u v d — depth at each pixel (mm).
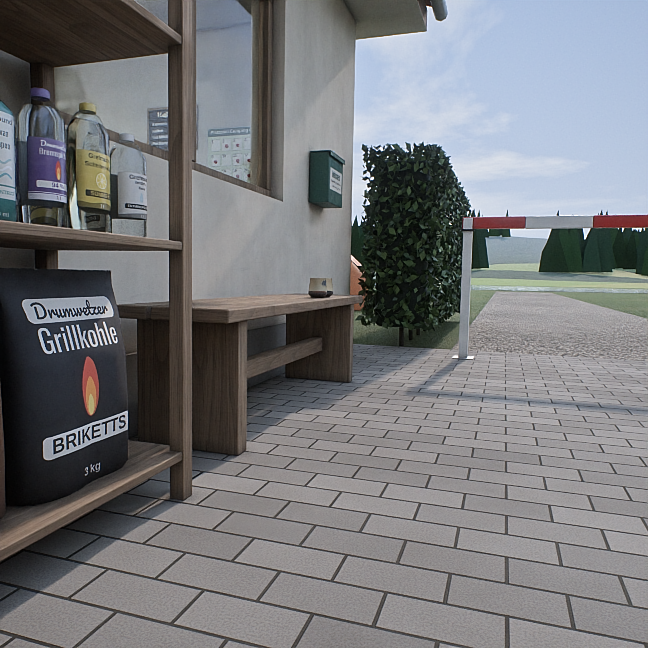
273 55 2934
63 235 923
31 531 891
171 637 818
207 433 1669
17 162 963
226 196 2377
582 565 1049
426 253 4162
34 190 957
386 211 4157
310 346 2670
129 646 797
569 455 1712
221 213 2342
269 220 2818
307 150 3301
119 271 1739
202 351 1654
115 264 1720
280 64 2926
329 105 3661
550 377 3093
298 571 1008
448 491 1402
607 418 2186
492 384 2852
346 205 4149
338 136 3881
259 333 2727
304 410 2220
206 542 1110
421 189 3998
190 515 1233
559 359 3814
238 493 1363
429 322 4138
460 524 1215
